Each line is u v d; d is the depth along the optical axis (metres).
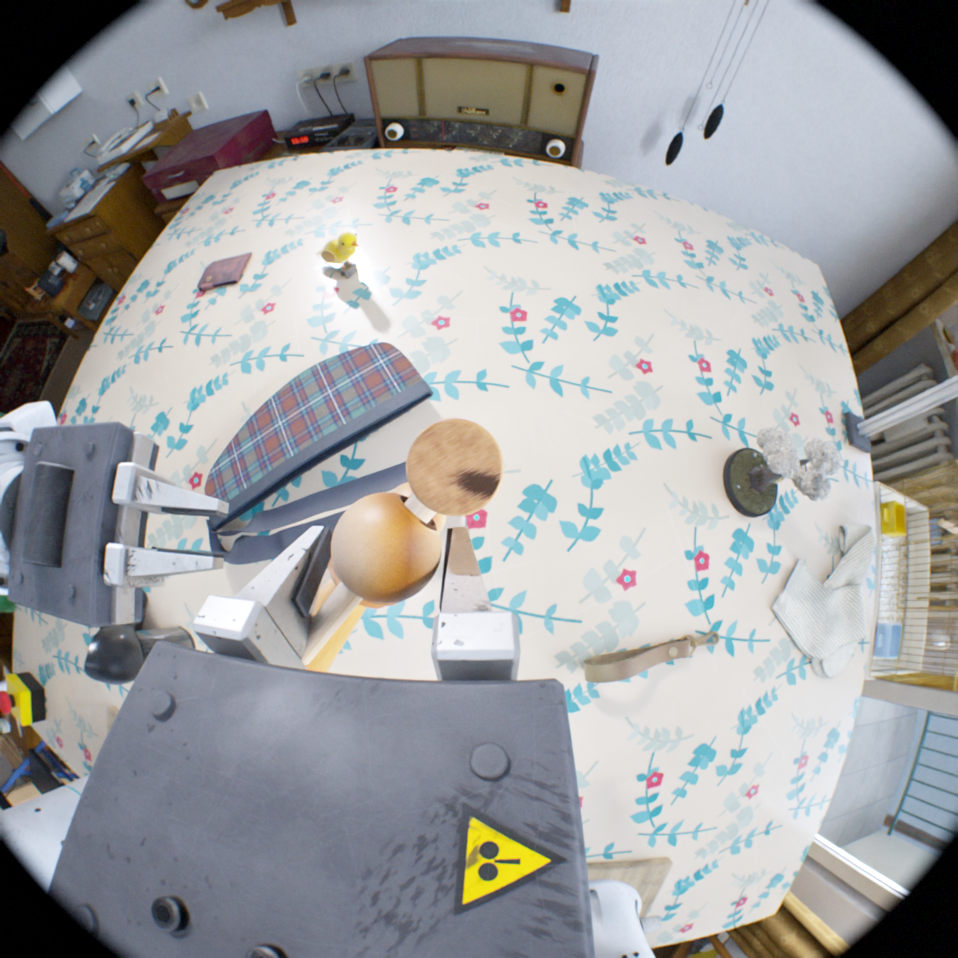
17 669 0.285
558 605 0.349
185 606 0.338
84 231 0.829
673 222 0.491
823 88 0.314
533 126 0.575
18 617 0.309
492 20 0.463
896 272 0.653
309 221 0.477
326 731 0.051
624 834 0.284
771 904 0.223
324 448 0.354
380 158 0.524
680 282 0.453
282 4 0.359
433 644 0.069
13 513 0.092
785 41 0.259
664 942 0.224
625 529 0.367
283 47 0.512
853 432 0.392
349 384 0.375
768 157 0.599
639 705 0.324
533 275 0.444
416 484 0.087
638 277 0.451
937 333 0.561
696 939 0.609
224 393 0.400
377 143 0.706
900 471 0.787
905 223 0.483
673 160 0.705
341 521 0.094
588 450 0.387
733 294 0.454
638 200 0.502
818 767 0.287
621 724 0.319
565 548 0.362
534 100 0.510
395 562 0.088
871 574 0.352
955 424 0.597
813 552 0.361
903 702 0.610
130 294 0.456
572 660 0.336
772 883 0.237
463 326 0.422
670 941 0.224
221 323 0.428
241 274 0.447
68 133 0.508
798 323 0.450
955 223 0.329
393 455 0.383
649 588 0.353
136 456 0.125
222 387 0.402
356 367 0.381
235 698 0.053
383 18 0.461
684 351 0.422
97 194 0.745
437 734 0.052
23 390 1.413
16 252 0.816
